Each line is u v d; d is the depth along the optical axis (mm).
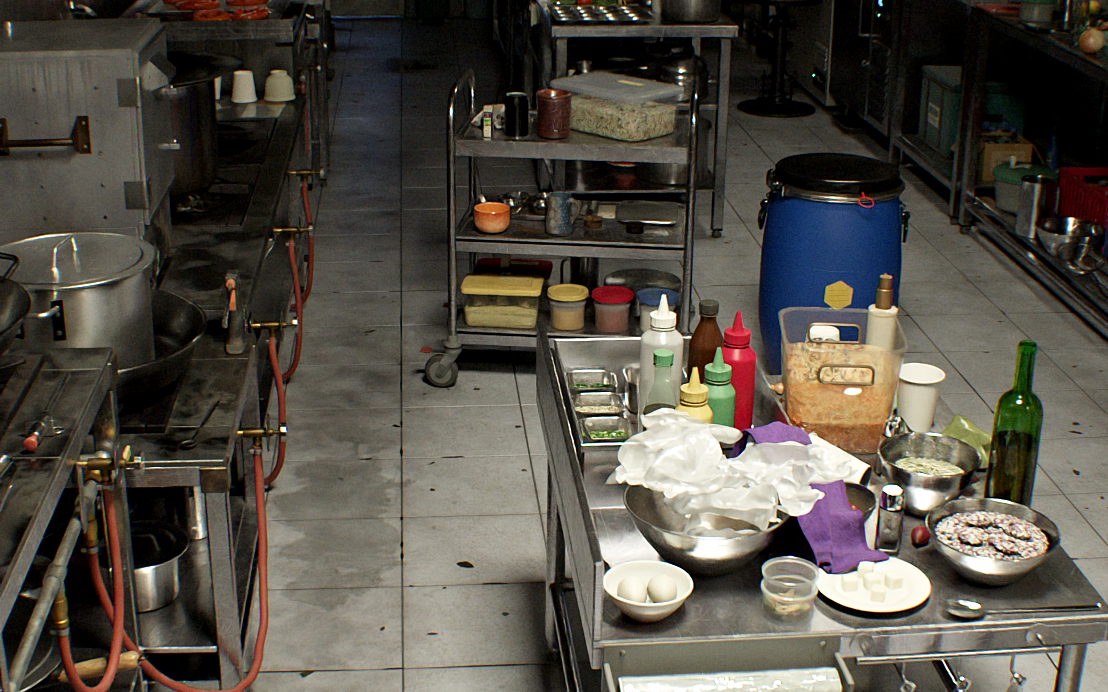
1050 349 4835
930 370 2775
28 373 2439
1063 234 5354
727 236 5926
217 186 4153
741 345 2612
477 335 4424
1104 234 5284
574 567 2333
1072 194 5519
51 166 3216
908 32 6669
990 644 2171
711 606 2201
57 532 3139
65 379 2431
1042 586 2251
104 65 3153
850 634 2143
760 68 9109
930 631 2153
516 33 8003
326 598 3374
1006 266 5625
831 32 7827
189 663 3121
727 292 5315
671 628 2145
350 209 6226
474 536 3655
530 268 4660
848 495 2451
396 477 3946
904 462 2520
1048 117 6722
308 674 3093
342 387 4496
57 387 2394
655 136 4289
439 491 3874
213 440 2809
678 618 2170
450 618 3306
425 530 3680
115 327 2847
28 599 2719
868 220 4217
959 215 6005
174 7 5940
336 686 3055
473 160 4657
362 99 8185
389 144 7252
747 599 2220
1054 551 2352
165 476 2735
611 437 2623
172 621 2947
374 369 4629
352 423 4255
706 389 2474
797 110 7940
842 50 7586
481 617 3311
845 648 2151
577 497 2265
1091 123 6279
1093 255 5331
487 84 8570
